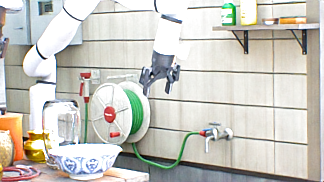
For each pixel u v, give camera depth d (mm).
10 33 4382
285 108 3176
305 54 3058
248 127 3312
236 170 3379
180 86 3596
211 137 3307
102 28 3982
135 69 3841
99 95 3789
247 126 3316
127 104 3640
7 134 2254
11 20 4364
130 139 3832
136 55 3806
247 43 3272
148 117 3721
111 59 3949
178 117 3623
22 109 4593
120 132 3679
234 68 3344
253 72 3286
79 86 4164
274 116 3204
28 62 2615
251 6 3137
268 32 3192
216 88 3430
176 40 2272
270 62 3197
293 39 3105
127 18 3833
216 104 3440
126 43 3854
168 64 2293
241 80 3320
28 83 4523
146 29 3737
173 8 2193
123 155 3936
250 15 3139
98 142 4082
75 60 4173
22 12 4276
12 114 2399
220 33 3387
